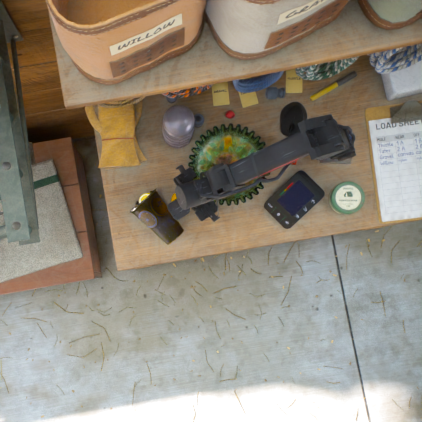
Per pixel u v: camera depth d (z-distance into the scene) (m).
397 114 1.911
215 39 1.161
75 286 2.715
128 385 2.687
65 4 1.185
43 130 2.505
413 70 1.878
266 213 1.917
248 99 1.937
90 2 1.187
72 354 2.699
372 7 1.134
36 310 2.712
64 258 2.282
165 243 1.917
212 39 1.191
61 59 1.195
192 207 1.792
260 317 2.691
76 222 2.298
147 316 2.702
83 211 2.301
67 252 2.280
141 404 2.681
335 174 1.920
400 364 2.672
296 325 2.688
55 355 2.700
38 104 2.171
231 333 2.691
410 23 1.156
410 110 1.911
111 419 2.680
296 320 2.690
